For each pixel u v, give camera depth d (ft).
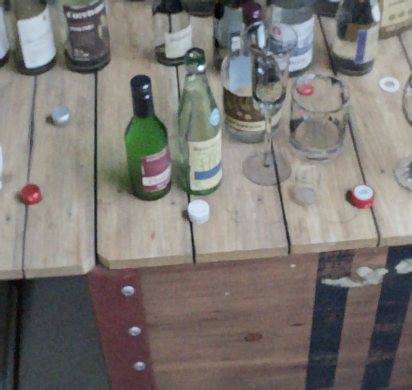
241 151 4.546
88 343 7.175
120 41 5.155
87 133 4.661
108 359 4.709
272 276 4.321
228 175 4.440
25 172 4.489
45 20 4.776
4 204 4.352
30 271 4.106
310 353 4.849
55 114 4.677
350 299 4.516
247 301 4.450
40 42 4.828
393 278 4.420
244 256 4.171
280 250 4.162
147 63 5.017
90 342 7.181
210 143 4.114
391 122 4.662
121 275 4.202
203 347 4.715
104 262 4.156
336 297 4.492
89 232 4.223
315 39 5.125
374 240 4.177
